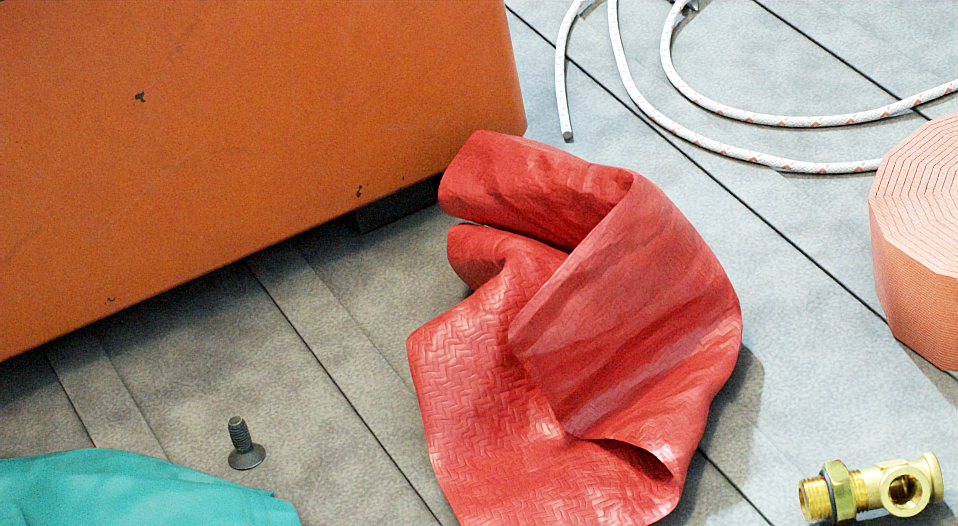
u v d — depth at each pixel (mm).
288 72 872
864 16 1018
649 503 757
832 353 817
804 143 938
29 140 832
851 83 971
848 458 767
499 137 872
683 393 784
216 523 778
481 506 769
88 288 878
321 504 800
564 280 764
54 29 814
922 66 972
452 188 877
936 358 795
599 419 801
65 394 887
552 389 782
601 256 770
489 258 835
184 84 852
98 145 848
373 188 919
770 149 939
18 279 860
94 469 831
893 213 802
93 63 829
